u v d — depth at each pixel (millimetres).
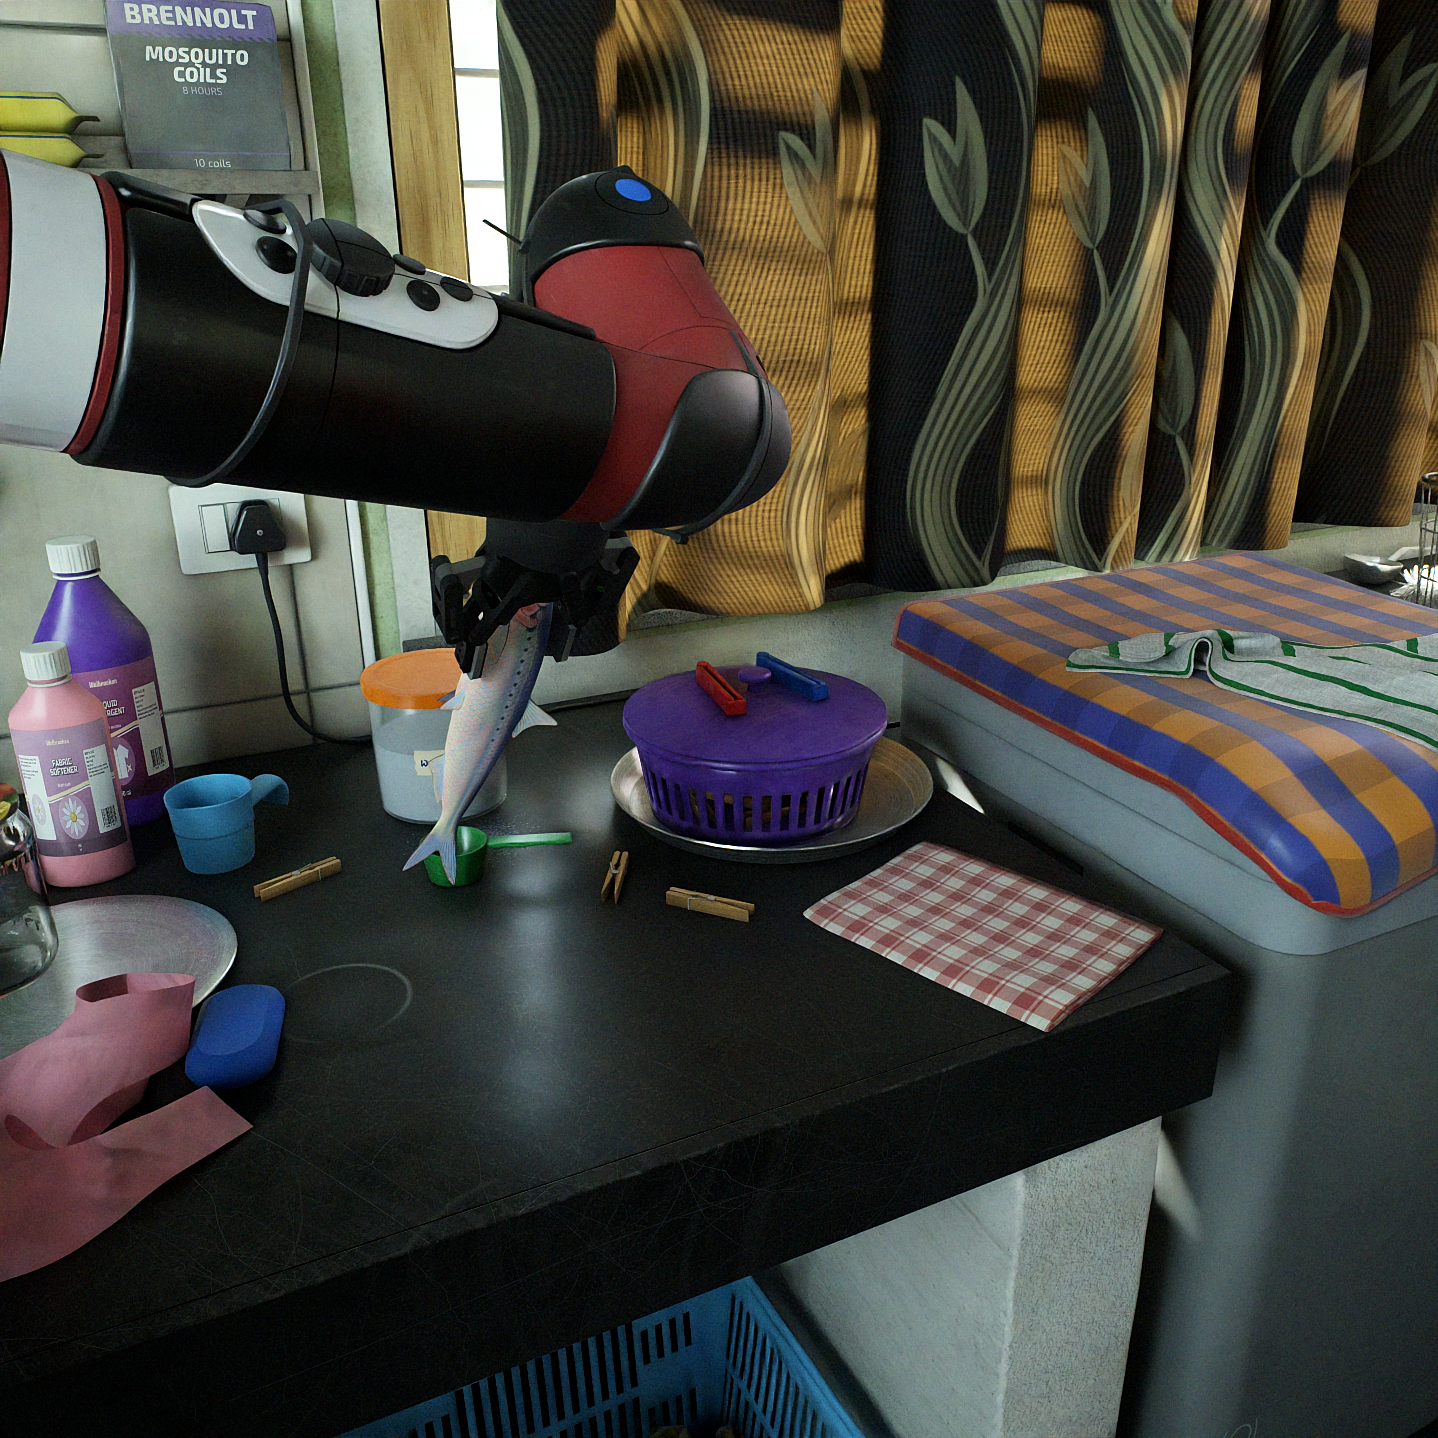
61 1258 659
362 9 1119
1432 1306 1266
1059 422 1525
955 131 1280
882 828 1115
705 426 527
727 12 1158
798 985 891
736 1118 759
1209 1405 1155
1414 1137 1138
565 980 899
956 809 1158
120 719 1096
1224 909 1014
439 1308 684
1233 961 1016
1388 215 1613
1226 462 1615
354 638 1295
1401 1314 1242
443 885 1025
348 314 417
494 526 751
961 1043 827
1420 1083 1111
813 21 1175
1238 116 1396
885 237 1356
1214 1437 1168
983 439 1408
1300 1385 1196
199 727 1256
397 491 464
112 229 373
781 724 1061
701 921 974
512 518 514
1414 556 2014
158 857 1081
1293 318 1528
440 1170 719
